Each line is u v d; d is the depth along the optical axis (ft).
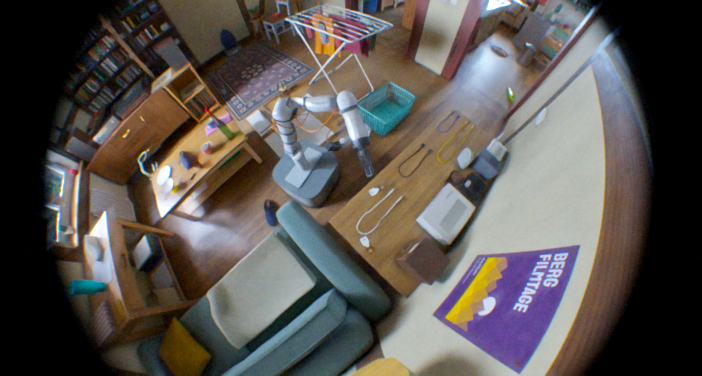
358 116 2.286
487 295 1.304
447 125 4.016
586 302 0.478
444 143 3.827
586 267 0.606
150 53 5.810
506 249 1.562
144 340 2.599
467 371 0.808
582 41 2.187
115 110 3.981
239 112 7.083
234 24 8.242
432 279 2.178
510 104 7.052
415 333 1.719
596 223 0.692
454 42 5.933
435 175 3.549
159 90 4.667
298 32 5.196
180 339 2.515
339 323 2.041
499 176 3.295
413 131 6.401
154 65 6.008
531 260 1.119
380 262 2.994
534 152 2.358
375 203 3.380
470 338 1.054
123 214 4.346
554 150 1.767
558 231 1.023
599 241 0.603
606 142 0.865
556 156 1.651
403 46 8.670
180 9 5.461
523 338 0.682
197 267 4.788
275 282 3.297
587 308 0.452
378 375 0.934
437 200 3.030
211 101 6.991
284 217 3.398
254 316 3.013
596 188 0.822
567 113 1.836
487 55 8.723
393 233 3.168
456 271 2.173
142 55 5.532
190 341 2.592
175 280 4.018
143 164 6.451
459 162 3.567
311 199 4.705
